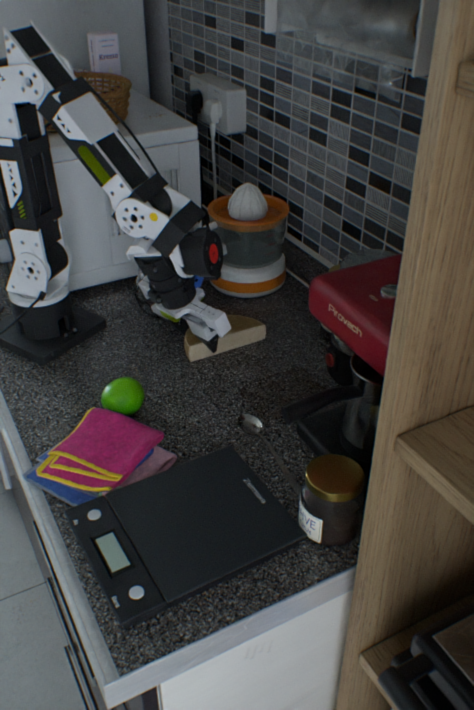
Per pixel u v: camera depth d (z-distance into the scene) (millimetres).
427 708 616
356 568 707
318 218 1213
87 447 870
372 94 998
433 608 807
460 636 665
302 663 801
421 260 494
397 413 575
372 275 776
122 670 645
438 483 553
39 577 1819
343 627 804
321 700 876
